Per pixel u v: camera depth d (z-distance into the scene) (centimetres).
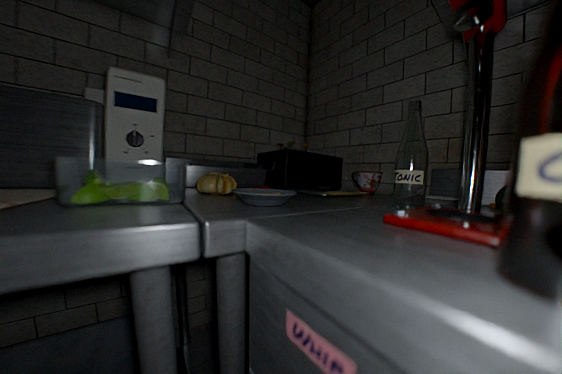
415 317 7.4
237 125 85.3
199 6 69.4
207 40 73.0
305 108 107.7
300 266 13.5
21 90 26.2
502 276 9.2
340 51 88.0
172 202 28.2
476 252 12.7
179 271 70.1
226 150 83.6
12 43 43.0
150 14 57.5
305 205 32.8
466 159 25.2
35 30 45.1
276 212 25.3
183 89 70.3
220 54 76.9
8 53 42.8
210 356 69.1
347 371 10.7
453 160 54.7
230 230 20.1
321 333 12.5
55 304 53.2
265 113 93.0
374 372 9.3
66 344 37.3
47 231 12.1
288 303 15.5
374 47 74.0
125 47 57.8
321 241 14.6
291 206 31.0
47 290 51.9
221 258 23.3
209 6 71.7
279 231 16.8
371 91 76.2
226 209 25.4
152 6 54.3
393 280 8.9
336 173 81.4
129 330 44.7
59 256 12.1
